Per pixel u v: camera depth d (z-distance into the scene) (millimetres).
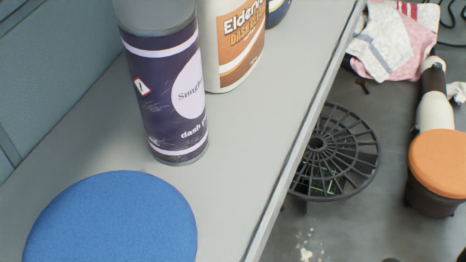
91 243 341
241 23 429
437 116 866
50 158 430
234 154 427
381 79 1031
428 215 792
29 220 386
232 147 432
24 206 395
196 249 347
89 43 476
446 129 775
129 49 328
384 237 780
